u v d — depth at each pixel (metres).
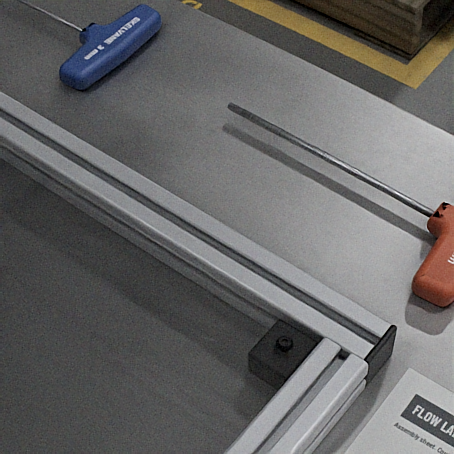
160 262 0.608
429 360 0.557
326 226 0.621
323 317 0.543
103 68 0.705
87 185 0.609
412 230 0.617
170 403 0.546
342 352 0.534
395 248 0.608
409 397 0.542
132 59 0.725
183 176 0.651
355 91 0.696
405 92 1.890
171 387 0.553
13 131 0.641
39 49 0.738
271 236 0.617
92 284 0.599
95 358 0.566
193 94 0.699
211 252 0.574
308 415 0.505
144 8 0.736
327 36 1.999
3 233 0.626
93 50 0.708
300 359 0.536
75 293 0.595
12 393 0.552
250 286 0.558
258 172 0.651
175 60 0.723
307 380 0.519
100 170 0.620
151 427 0.537
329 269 0.600
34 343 0.573
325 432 0.522
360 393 0.546
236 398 0.547
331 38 1.994
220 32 0.741
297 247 0.611
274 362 0.535
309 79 0.705
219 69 0.715
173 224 0.588
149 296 0.592
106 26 0.725
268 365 0.535
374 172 0.648
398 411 0.537
